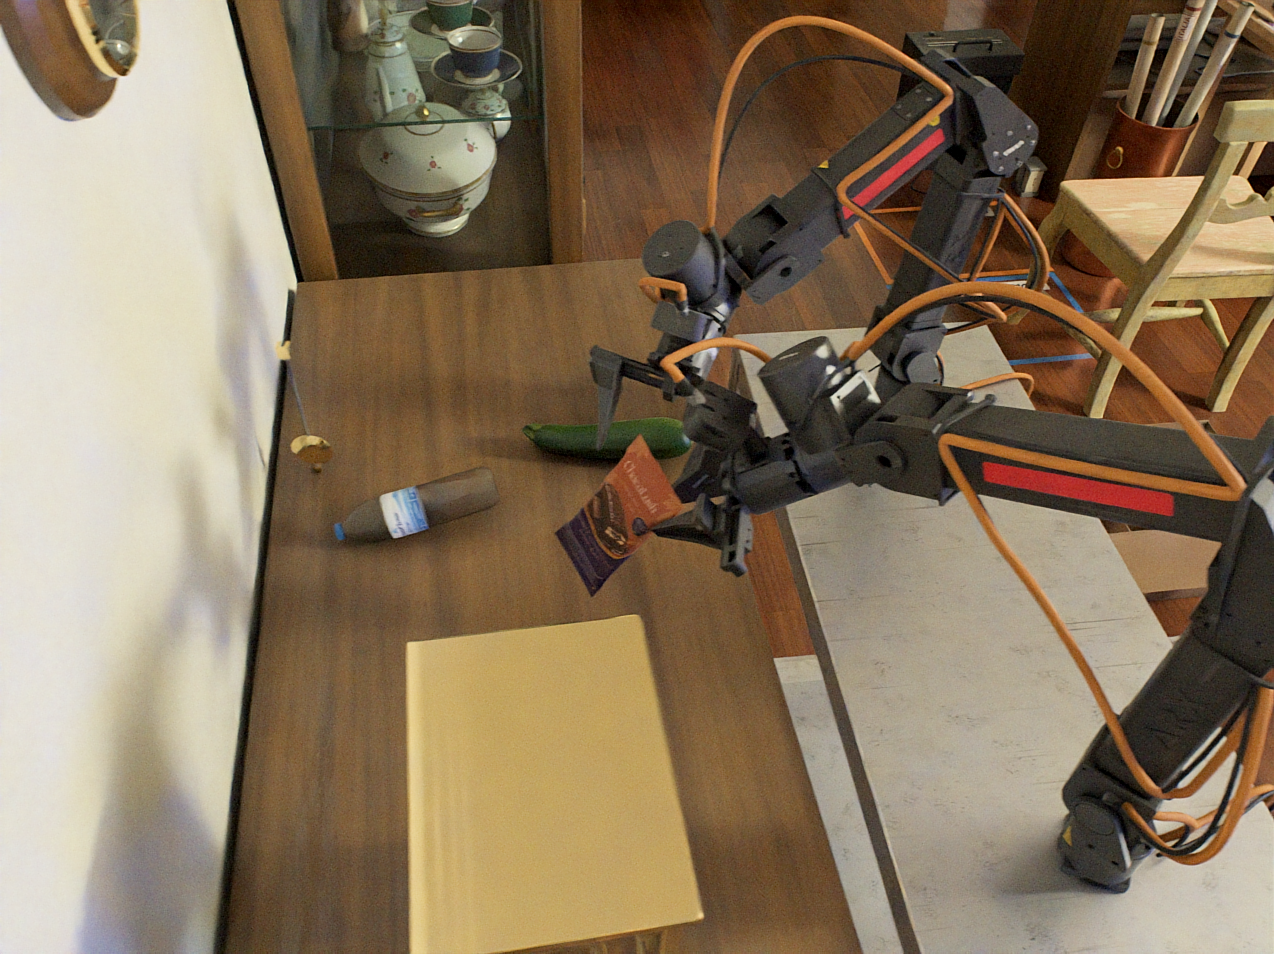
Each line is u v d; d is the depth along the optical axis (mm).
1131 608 1064
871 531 1127
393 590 1080
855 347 760
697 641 1047
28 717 561
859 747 944
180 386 898
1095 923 838
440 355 1349
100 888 631
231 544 1013
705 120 3706
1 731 531
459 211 1641
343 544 1122
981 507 695
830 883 878
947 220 1053
